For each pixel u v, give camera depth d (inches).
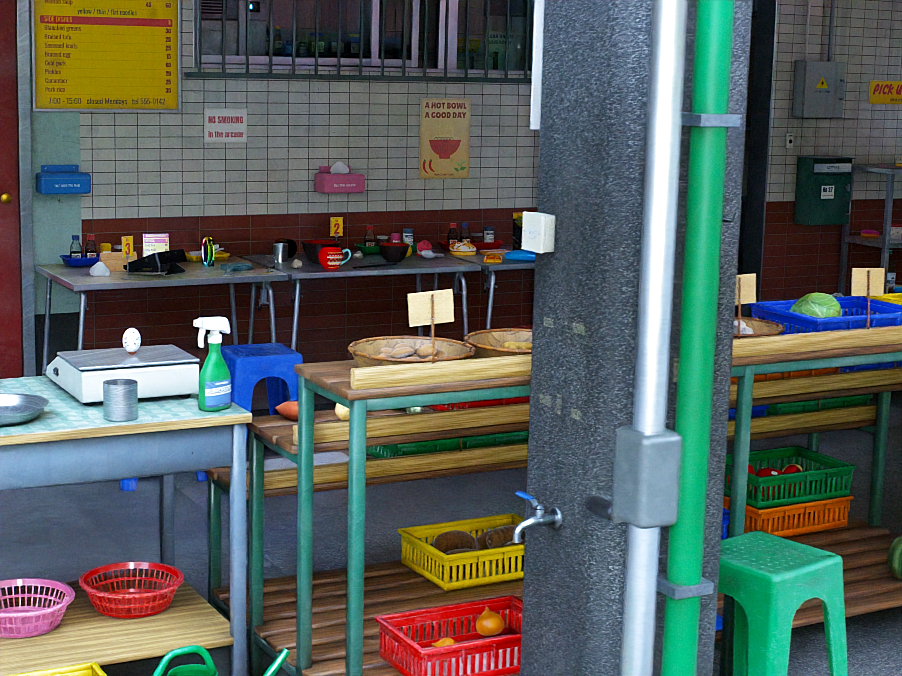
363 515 136.38
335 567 196.41
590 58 127.01
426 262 272.40
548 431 136.44
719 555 137.79
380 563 180.99
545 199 134.49
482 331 152.98
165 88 263.50
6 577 188.99
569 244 131.57
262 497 157.95
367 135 283.21
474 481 238.08
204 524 212.66
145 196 265.25
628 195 125.94
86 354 150.74
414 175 289.18
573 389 132.43
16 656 142.46
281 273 253.82
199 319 143.56
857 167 335.30
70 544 202.36
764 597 142.25
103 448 139.48
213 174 270.42
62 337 262.49
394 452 168.66
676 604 131.10
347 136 281.35
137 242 265.96
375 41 282.93
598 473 130.51
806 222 330.98
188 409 145.80
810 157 329.13
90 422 139.66
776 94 326.69
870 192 343.99
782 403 192.52
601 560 131.60
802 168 331.00
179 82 264.25
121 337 267.46
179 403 148.16
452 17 294.64
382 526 214.07
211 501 169.05
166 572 159.73
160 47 261.87
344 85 279.36
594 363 129.45
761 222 331.19
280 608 165.37
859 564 185.96
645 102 124.79
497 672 148.34
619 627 132.69
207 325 143.62
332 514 219.00
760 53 327.93
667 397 130.86
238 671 149.41
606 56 125.06
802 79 325.70
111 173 261.74
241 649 149.17
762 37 327.02
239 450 145.55
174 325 271.70
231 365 237.90
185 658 165.50
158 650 145.18
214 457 144.80
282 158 276.06
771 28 324.30
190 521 213.83
